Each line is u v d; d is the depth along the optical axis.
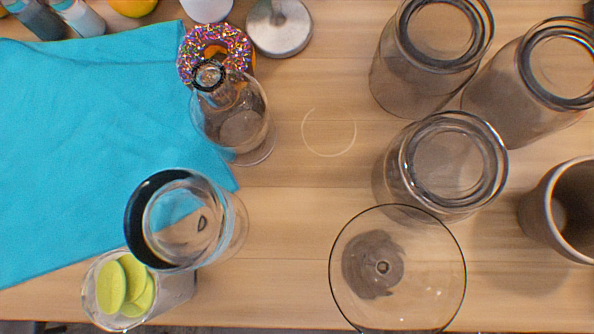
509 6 0.521
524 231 0.451
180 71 0.477
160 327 1.324
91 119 0.507
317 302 0.451
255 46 0.507
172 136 0.498
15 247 0.473
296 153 0.489
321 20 0.526
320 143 0.491
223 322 0.450
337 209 0.473
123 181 0.488
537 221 0.382
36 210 0.484
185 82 0.475
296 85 0.508
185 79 0.471
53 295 0.463
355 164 0.483
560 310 0.440
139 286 0.324
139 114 0.506
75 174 0.492
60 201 0.485
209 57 0.502
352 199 0.474
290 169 0.485
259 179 0.484
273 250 0.465
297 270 0.459
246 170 0.487
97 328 1.330
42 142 0.502
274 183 0.482
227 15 0.533
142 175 0.488
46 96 0.516
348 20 0.525
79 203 0.484
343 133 0.492
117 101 0.511
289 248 0.465
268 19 0.505
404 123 0.492
